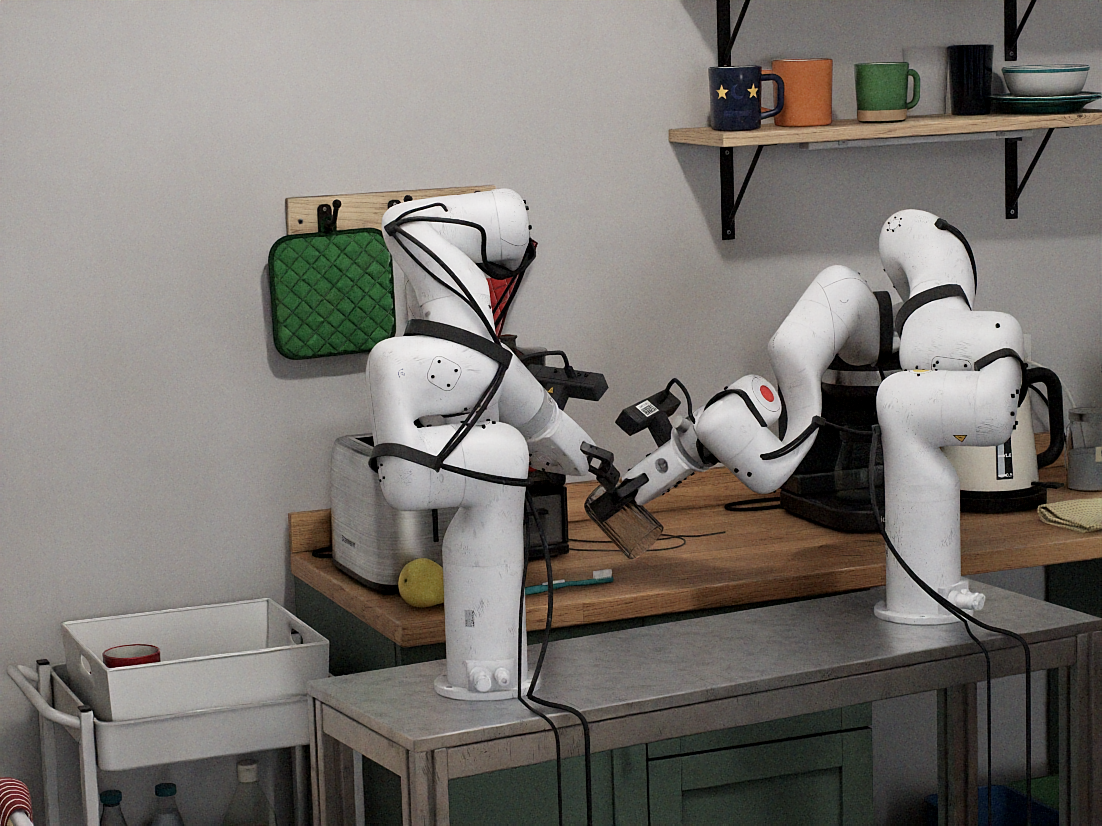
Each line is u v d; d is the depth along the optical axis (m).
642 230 4.199
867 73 4.145
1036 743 4.604
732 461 3.512
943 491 3.366
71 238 3.863
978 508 4.143
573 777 3.716
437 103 4.045
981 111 4.400
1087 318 4.530
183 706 3.631
